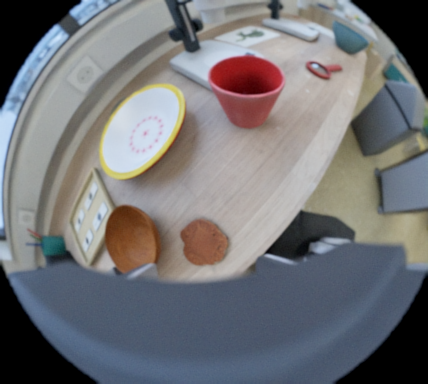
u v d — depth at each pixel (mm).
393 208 489
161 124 264
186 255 205
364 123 664
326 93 219
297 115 223
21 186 141
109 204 243
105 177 279
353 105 201
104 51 174
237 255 203
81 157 324
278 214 203
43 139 177
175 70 305
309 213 694
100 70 208
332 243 498
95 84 232
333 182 838
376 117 504
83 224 270
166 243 226
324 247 306
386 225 633
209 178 232
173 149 253
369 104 525
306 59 245
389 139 437
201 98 265
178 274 213
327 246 321
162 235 229
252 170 222
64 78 136
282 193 207
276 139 223
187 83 283
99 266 245
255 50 276
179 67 263
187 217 227
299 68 242
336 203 809
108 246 191
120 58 230
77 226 271
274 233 199
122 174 210
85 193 283
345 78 215
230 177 226
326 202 828
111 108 331
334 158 861
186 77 289
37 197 222
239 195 219
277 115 230
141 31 197
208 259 199
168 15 192
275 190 210
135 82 333
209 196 227
